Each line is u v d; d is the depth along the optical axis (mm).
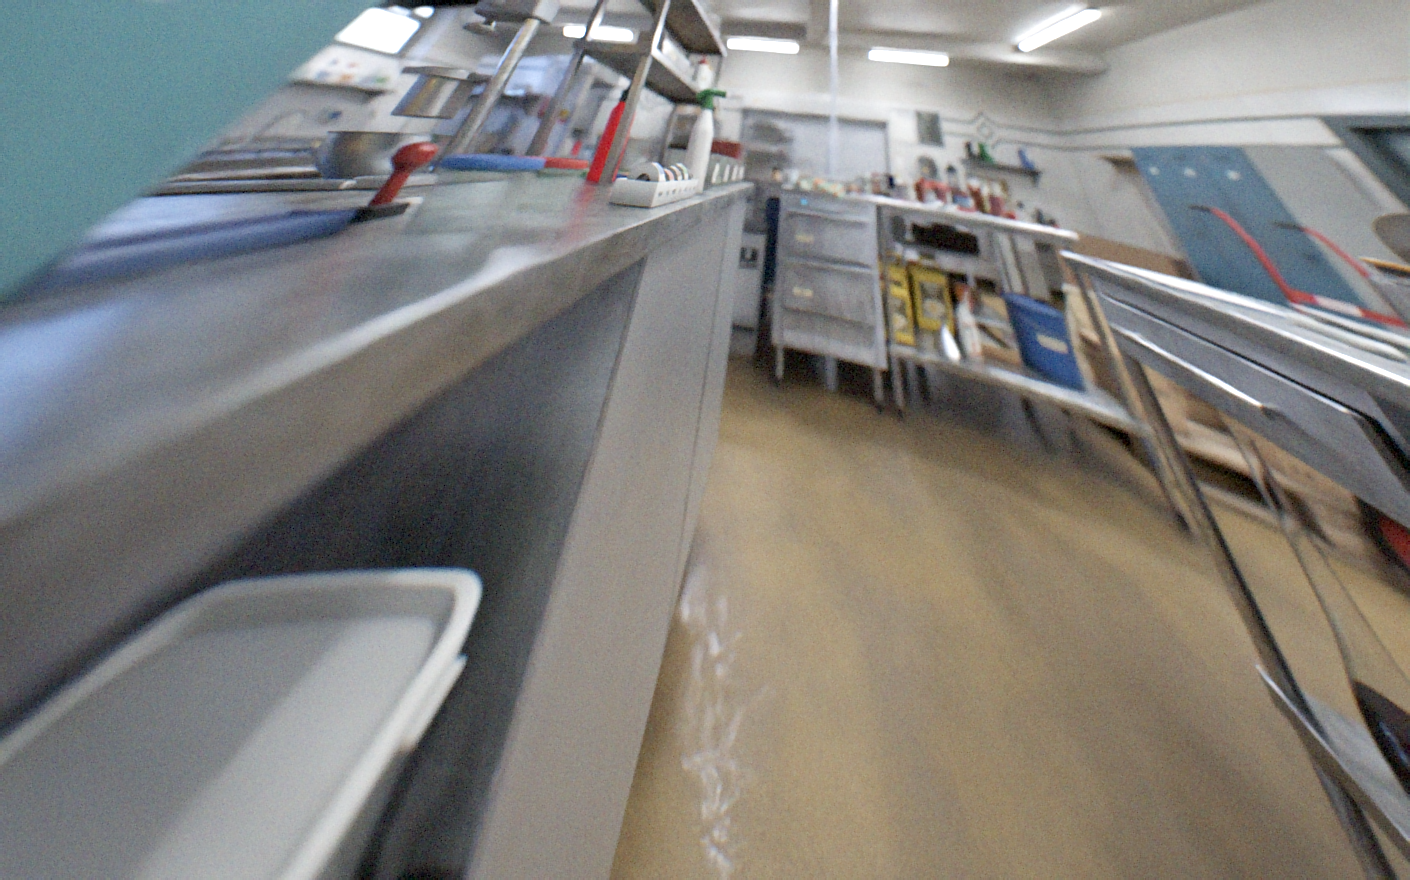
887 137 5592
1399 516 718
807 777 855
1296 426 795
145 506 123
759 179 2790
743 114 5898
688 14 1469
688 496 878
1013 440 1790
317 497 412
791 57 6480
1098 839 903
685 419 782
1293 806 1059
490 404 424
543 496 391
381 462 416
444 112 723
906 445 1594
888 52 5216
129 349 163
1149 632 1243
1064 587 1265
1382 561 1807
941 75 6158
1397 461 720
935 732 937
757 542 1159
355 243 279
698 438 929
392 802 346
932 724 945
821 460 1440
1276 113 3453
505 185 656
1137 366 1109
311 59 210
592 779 531
